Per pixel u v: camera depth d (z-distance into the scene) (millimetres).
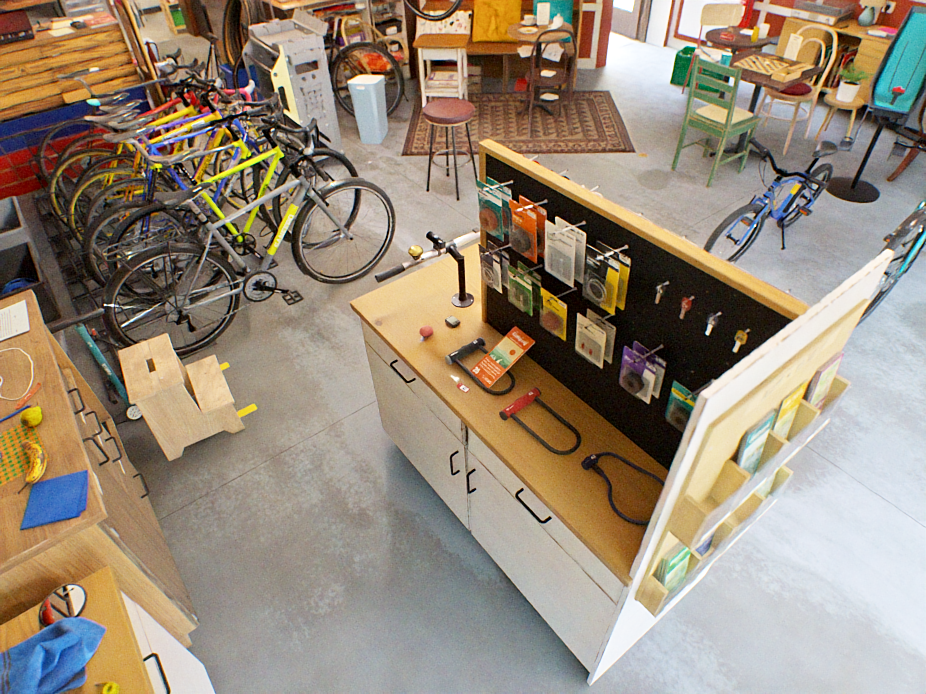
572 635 1937
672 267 1279
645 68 6474
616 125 5372
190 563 2401
